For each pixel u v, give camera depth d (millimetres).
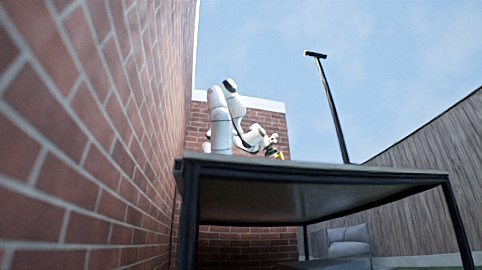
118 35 402
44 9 176
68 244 279
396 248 2329
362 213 3169
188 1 1156
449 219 1692
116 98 463
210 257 1861
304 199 981
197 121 2578
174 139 1583
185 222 447
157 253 1113
